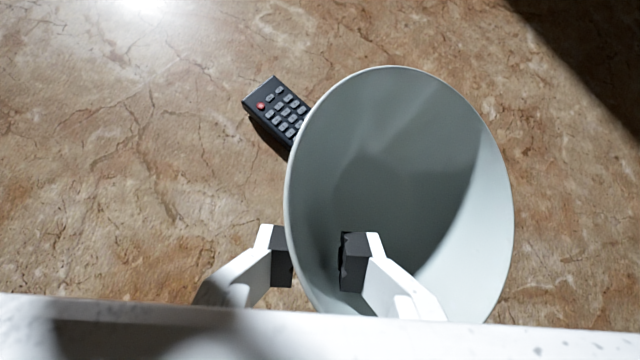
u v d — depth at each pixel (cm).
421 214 15.1
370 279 9.7
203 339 5.5
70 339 5.2
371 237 10.7
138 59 32.5
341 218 13.4
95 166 28.6
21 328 5.3
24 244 26.0
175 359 5.1
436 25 38.3
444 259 14.0
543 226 31.3
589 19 41.4
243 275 8.3
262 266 9.2
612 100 37.4
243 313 6.2
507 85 36.5
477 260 13.5
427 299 8.0
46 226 26.6
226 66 33.3
